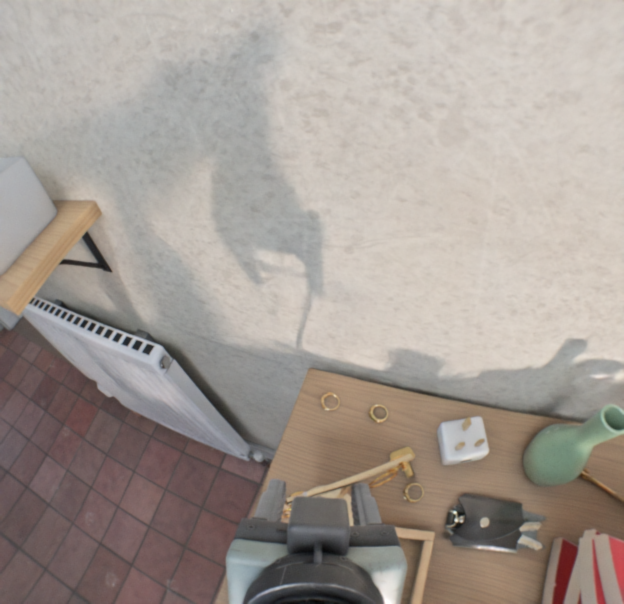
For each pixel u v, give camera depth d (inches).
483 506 11.75
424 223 9.84
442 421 14.96
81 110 10.13
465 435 13.34
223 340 20.74
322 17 6.20
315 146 9.08
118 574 34.98
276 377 22.37
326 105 8.02
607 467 11.98
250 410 30.67
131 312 22.91
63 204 14.66
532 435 13.70
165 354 21.68
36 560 36.48
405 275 11.73
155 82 8.64
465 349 13.69
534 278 9.73
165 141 10.42
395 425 15.17
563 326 10.68
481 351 13.42
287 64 7.39
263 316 16.95
